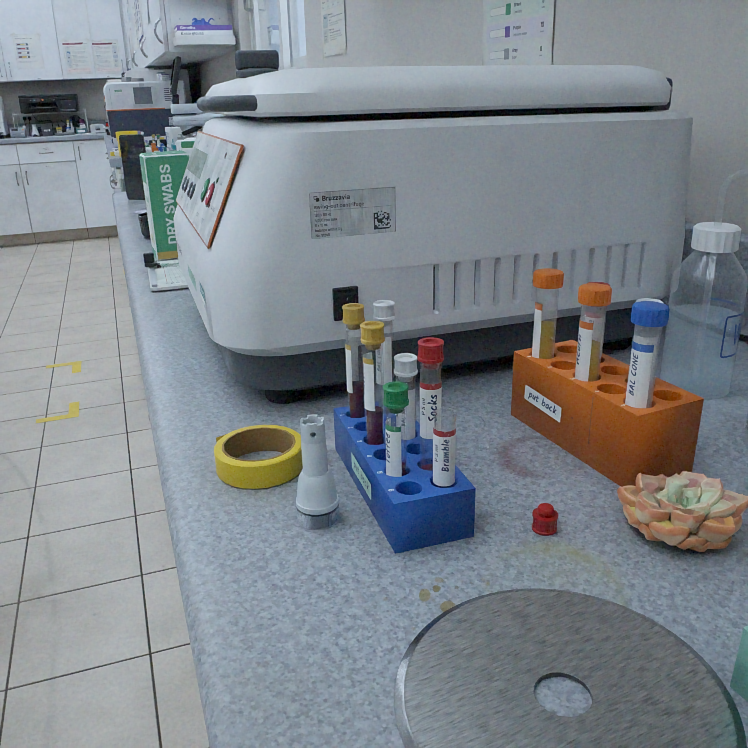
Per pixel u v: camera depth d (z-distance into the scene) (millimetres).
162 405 617
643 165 619
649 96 606
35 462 2408
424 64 1453
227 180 554
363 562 403
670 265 665
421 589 380
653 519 400
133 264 1153
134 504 2147
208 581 390
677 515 392
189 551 417
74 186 6082
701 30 782
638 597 369
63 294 4522
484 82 556
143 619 1664
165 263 1120
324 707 307
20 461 2417
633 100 602
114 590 1765
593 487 473
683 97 823
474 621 352
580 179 602
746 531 420
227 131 644
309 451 421
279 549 417
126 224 1532
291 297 549
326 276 553
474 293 609
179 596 1739
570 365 540
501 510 450
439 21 1363
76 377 3146
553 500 459
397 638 346
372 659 333
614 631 342
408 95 536
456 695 308
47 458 2433
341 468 506
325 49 2034
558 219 607
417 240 570
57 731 1364
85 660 1542
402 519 403
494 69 572
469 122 556
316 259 547
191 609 374
